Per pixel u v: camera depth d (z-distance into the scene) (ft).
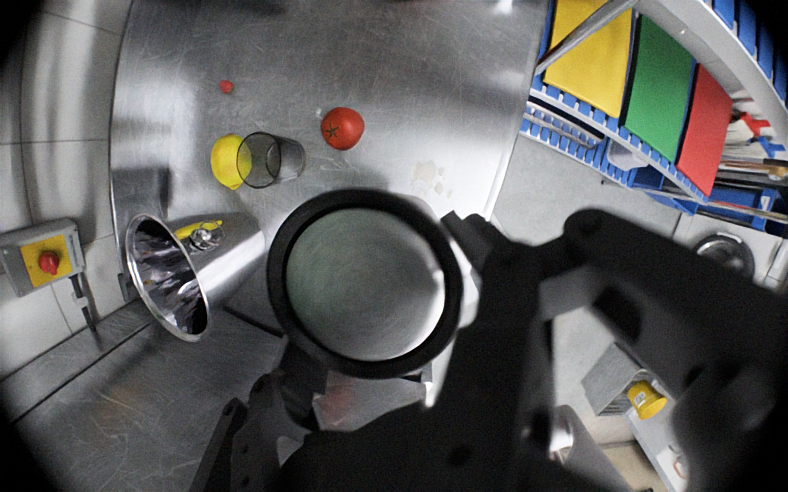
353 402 1.303
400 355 0.276
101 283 0.963
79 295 0.744
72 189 0.678
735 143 1.446
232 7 0.961
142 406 0.707
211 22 0.996
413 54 1.007
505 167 1.120
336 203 0.242
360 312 0.262
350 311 0.263
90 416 0.487
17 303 0.394
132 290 1.204
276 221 1.356
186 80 1.133
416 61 1.017
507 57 0.950
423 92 1.064
